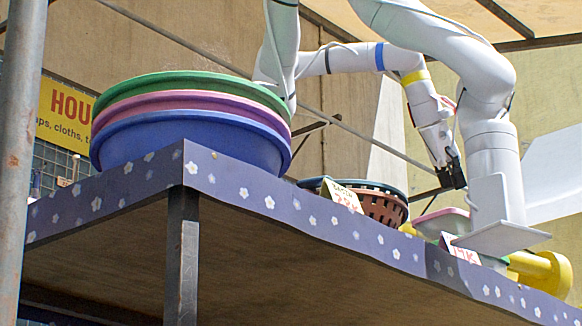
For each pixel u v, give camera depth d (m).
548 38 4.897
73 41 3.926
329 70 2.510
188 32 4.456
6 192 1.215
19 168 1.233
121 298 1.907
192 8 4.523
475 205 1.714
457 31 1.827
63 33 3.899
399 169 5.447
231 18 4.715
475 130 1.770
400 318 2.061
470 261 1.803
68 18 3.941
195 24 4.507
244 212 1.447
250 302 1.944
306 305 1.968
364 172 5.186
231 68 3.792
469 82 1.791
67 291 1.862
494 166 1.730
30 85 1.281
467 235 1.704
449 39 1.812
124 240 1.628
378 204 1.730
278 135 1.536
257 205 1.401
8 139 1.242
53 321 1.894
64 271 1.760
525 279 3.422
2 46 3.659
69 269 1.751
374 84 5.499
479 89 1.787
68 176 3.659
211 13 4.614
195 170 1.330
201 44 4.500
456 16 4.895
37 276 1.782
